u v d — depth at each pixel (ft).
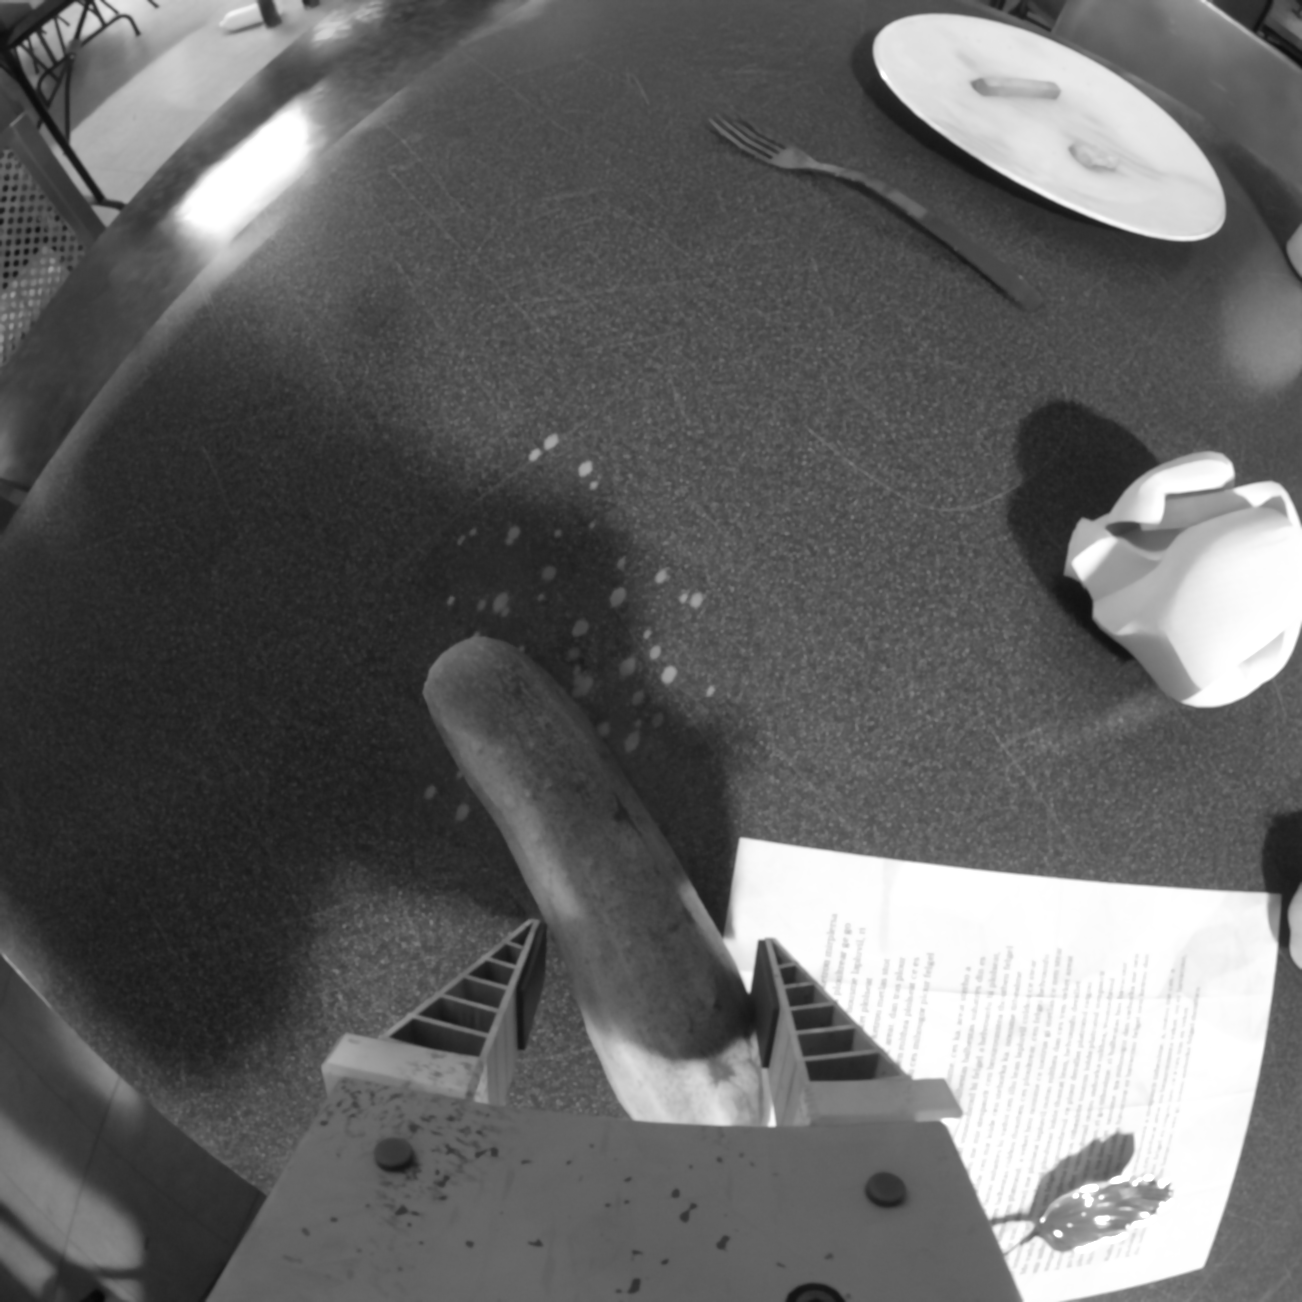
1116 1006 0.637
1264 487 0.597
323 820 0.690
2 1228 2.123
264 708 0.723
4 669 0.727
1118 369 0.893
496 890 0.675
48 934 0.632
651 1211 0.257
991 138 1.036
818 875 0.684
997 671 0.750
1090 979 0.647
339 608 0.759
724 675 0.744
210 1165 2.477
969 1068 0.622
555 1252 0.230
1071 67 1.130
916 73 1.063
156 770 0.698
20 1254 2.082
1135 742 0.727
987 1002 0.643
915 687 0.743
